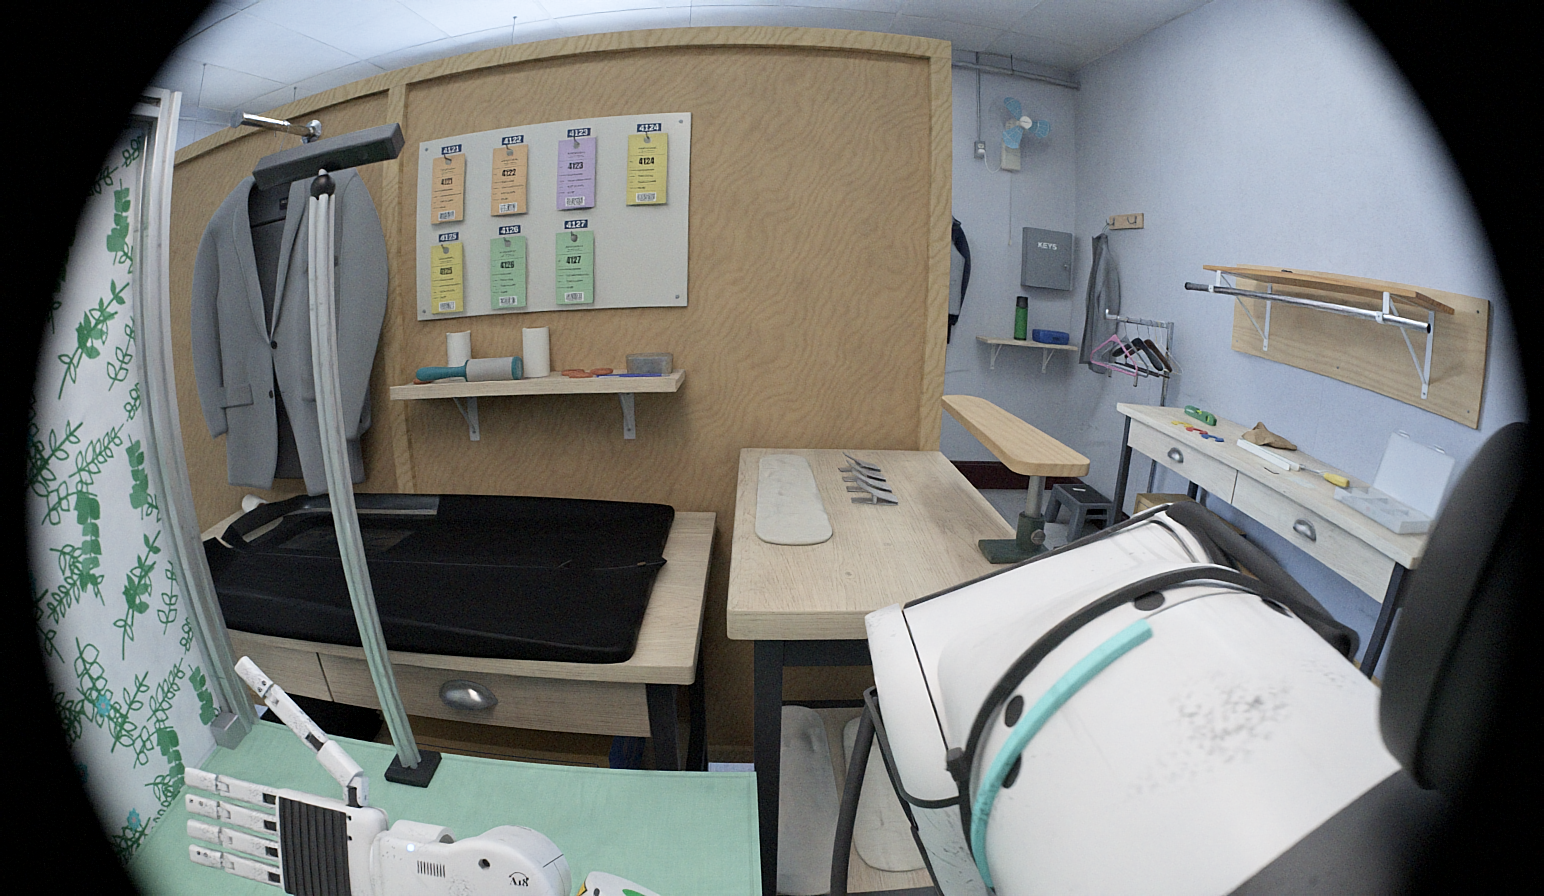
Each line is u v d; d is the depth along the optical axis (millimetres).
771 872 934
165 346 524
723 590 1540
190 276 1213
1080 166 3440
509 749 1080
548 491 1451
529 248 1267
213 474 1397
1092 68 3040
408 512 1390
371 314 1162
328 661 909
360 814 337
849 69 1180
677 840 635
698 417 1411
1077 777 108
